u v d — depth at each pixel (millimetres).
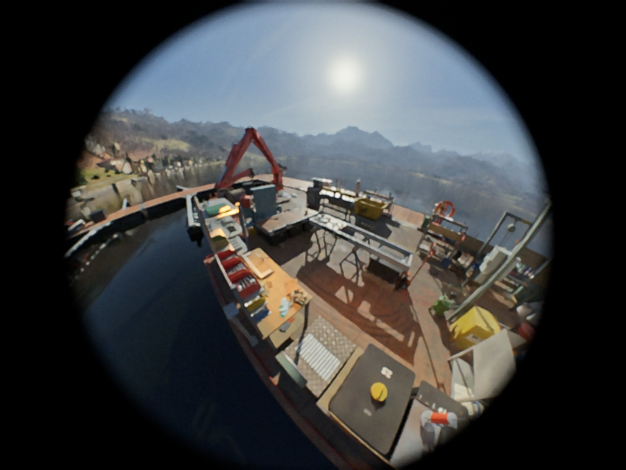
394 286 2489
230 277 857
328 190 5804
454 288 2466
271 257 3300
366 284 2692
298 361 1302
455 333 1510
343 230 4676
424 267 3128
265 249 3558
